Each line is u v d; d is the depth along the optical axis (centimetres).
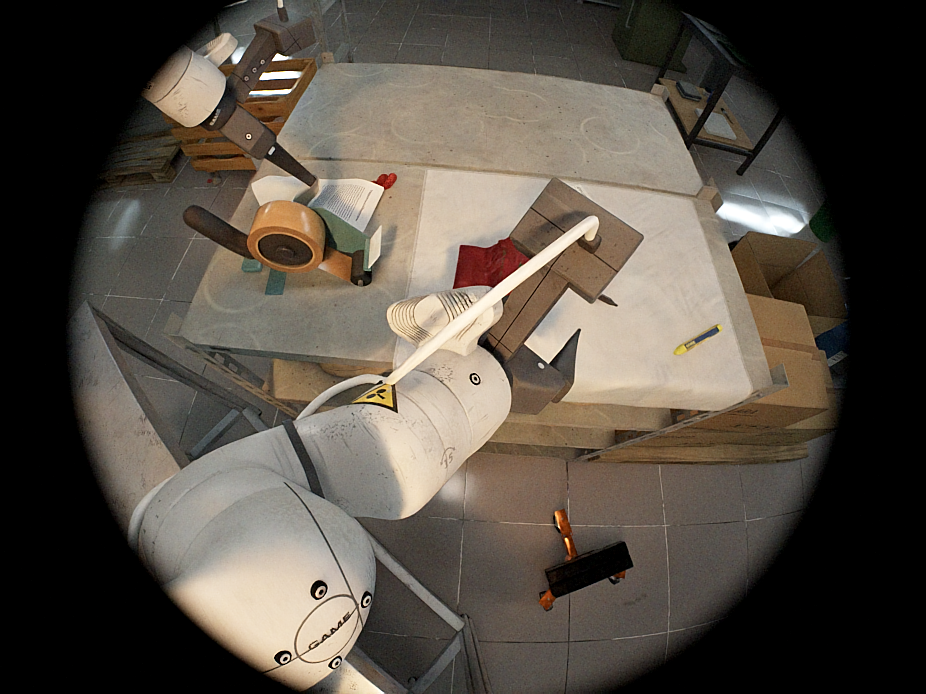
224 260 57.7
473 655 79.2
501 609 116.6
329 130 74.9
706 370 52.0
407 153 71.9
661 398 53.8
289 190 57.3
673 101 239.5
